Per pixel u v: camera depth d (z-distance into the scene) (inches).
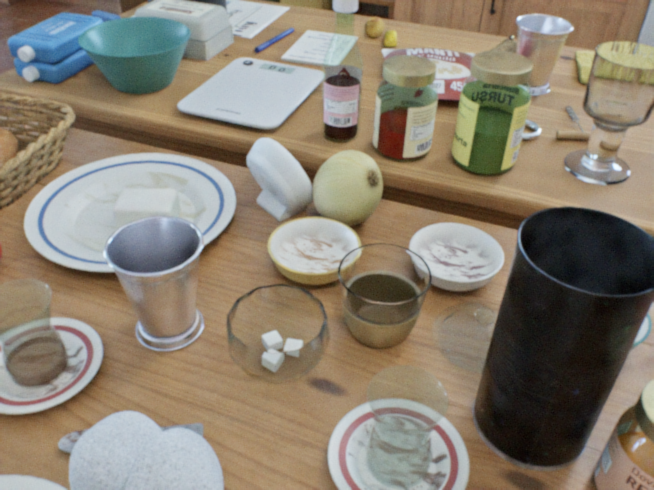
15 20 135.55
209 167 33.39
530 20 41.39
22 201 32.18
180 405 22.50
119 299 26.70
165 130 37.82
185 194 32.55
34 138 37.27
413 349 24.84
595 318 16.38
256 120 36.48
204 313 26.15
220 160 39.29
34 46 39.91
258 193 33.23
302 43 47.35
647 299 16.34
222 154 38.95
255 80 40.82
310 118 38.35
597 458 21.18
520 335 18.12
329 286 27.63
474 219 35.05
